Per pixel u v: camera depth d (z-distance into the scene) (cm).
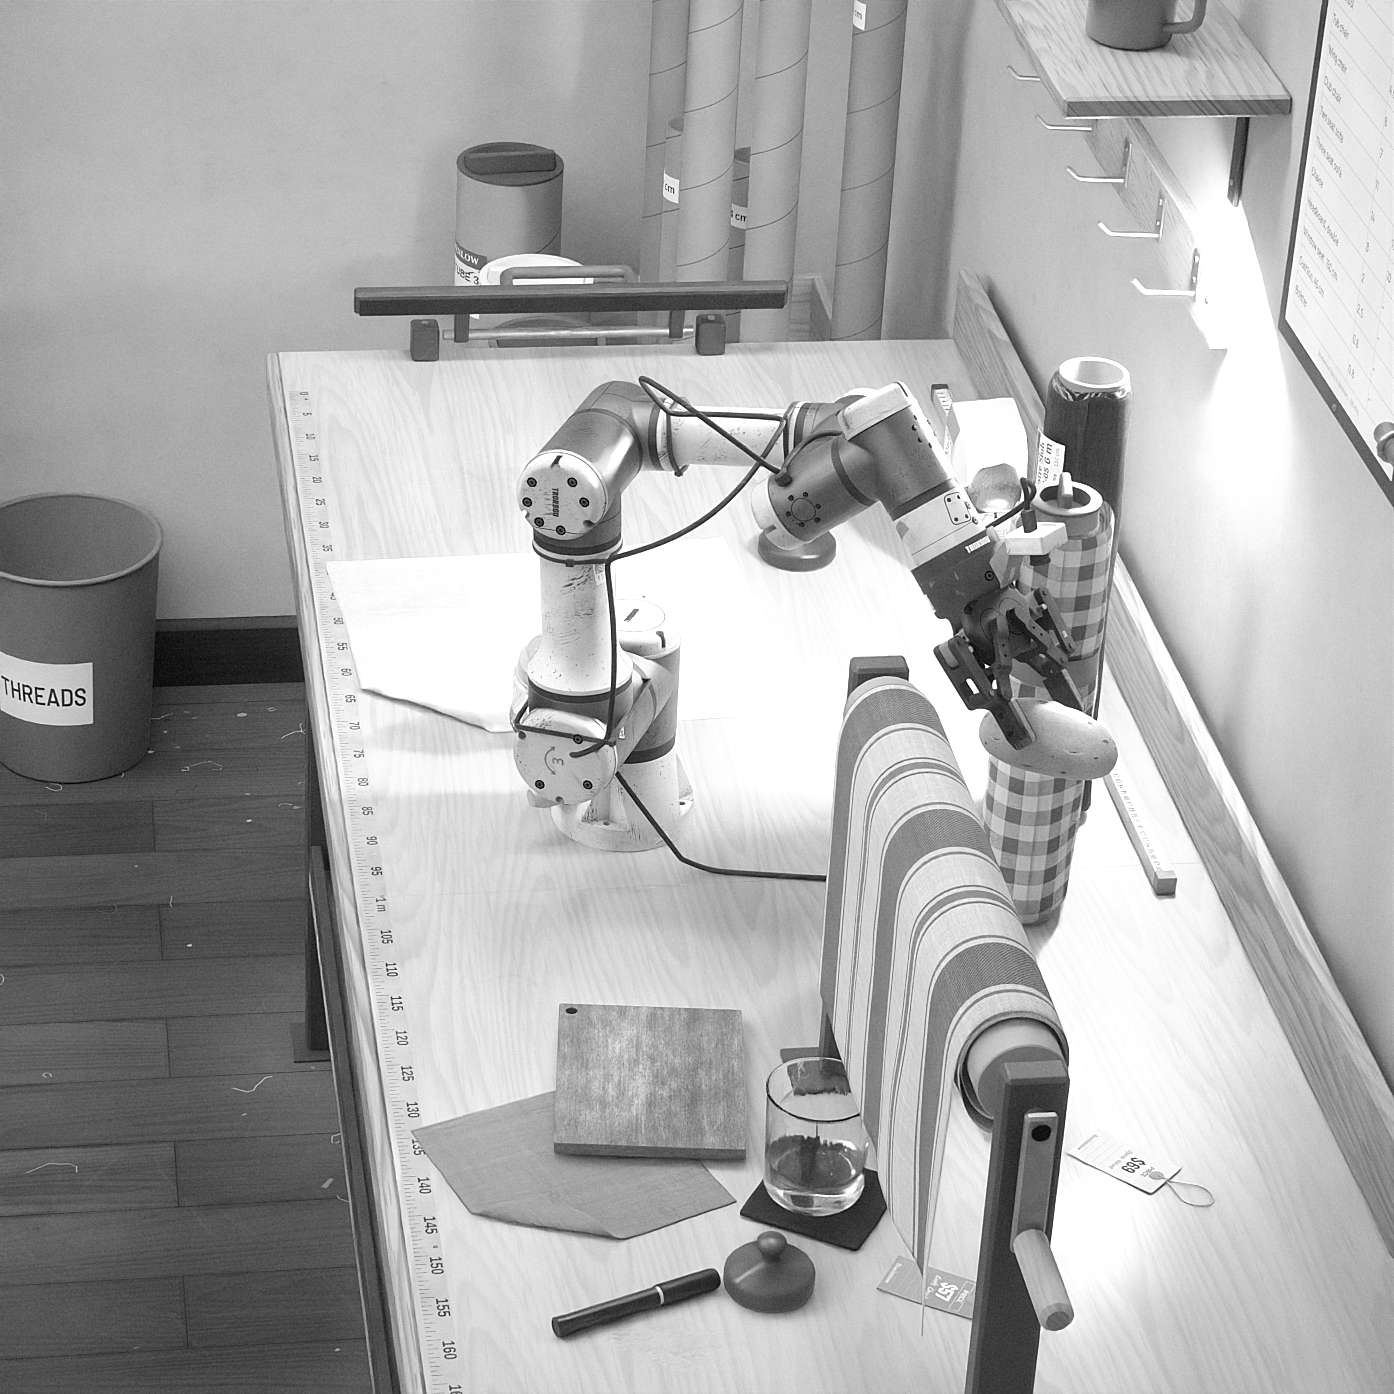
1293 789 343.8
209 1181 457.1
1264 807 352.4
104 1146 461.7
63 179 514.1
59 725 523.9
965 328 445.2
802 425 330.2
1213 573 365.6
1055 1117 261.2
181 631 548.8
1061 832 343.3
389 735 370.5
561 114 520.3
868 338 467.6
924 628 393.5
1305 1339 301.2
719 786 365.7
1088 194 405.2
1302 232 330.9
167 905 505.8
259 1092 472.4
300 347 531.4
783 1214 310.1
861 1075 300.6
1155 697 372.4
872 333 467.5
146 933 500.1
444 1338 296.0
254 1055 478.8
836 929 308.3
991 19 444.2
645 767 353.3
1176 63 342.1
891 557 406.0
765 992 337.4
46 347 525.6
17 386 527.8
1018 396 421.7
